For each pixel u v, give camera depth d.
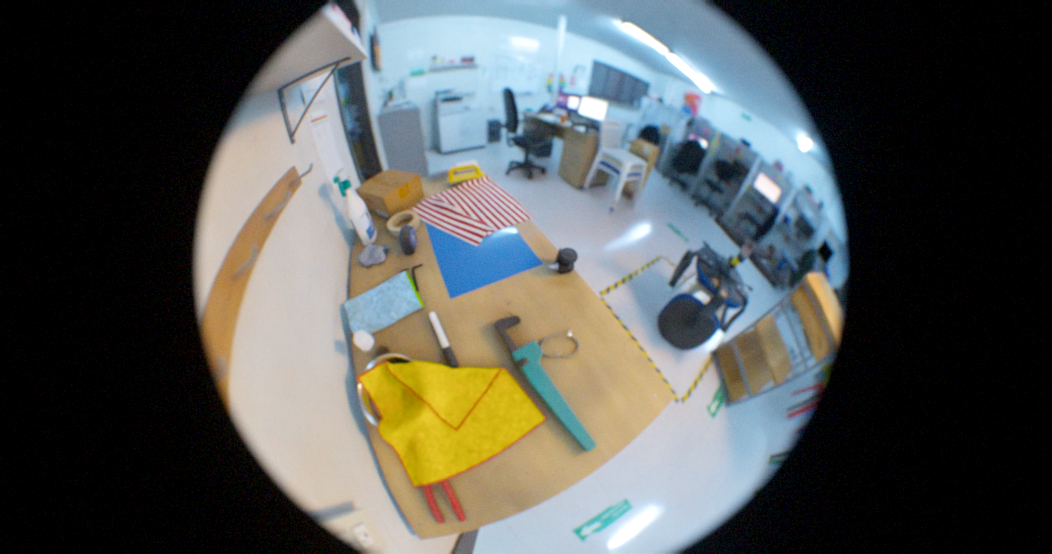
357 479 0.152
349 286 0.498
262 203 0.155
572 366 0.390
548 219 2.031
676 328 1.120
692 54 1.387
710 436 0.726
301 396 0.159
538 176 2.674
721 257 1.001
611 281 1.570
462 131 2.908
